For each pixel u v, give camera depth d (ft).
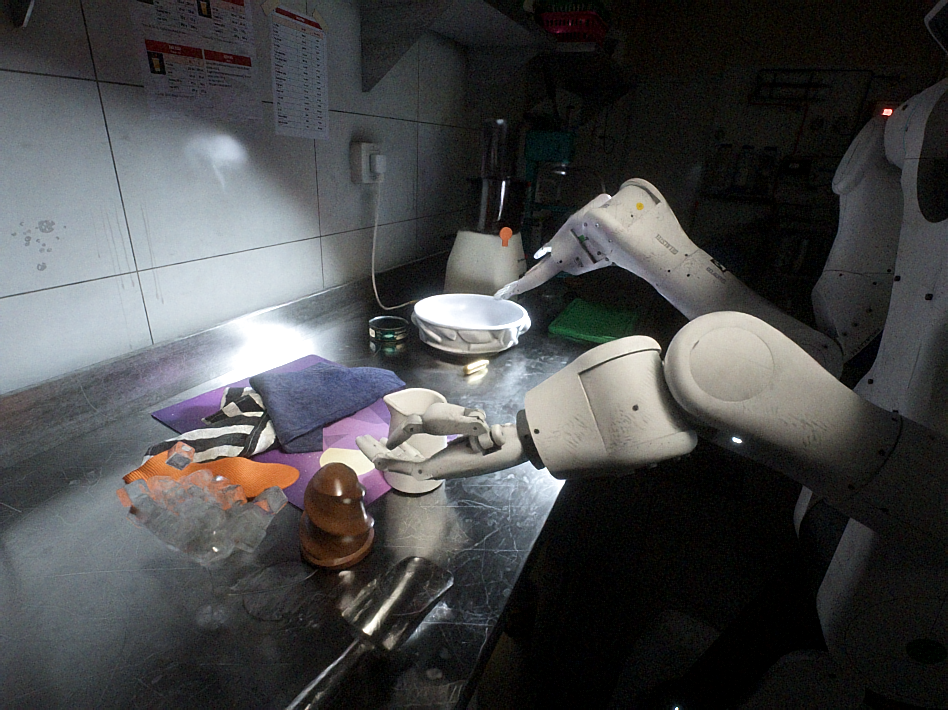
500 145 5.900
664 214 2.191
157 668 1.270
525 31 3.966
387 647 1.351
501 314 3.750
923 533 1.006
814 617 1.708
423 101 4.235
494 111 5.541
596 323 3.968
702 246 13.250
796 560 1.961
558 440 1.261
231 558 1.619
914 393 1.367
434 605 1.399
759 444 1.103
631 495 6.173
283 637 1.373
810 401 1.065
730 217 12.731
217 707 1.193
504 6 3.482
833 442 1.051
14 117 1.821
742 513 5.970
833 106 11.051
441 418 1.271
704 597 4.783
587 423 1.237
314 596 1.504
